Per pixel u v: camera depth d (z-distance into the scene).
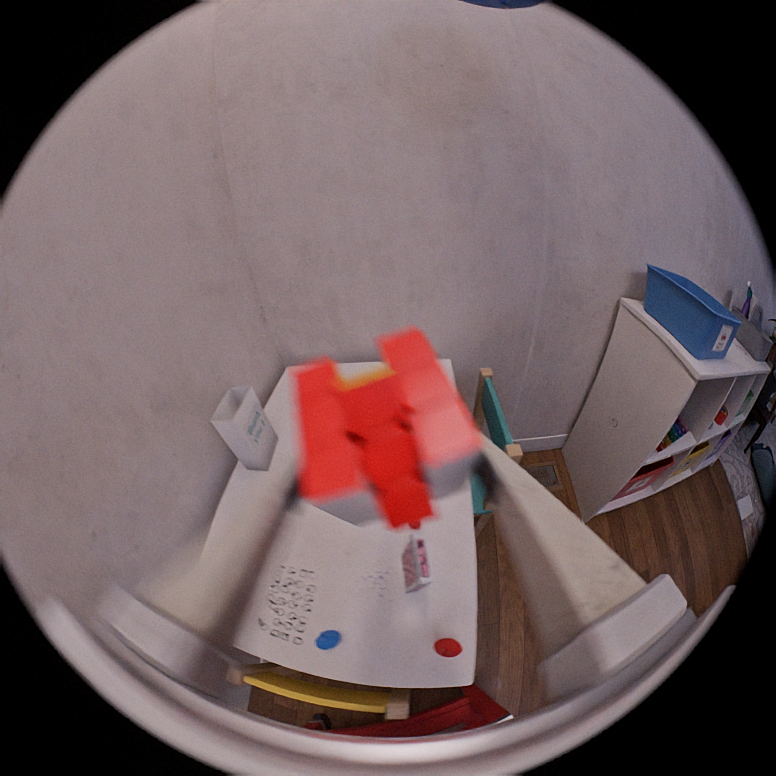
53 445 0.135
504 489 0.064
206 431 0.469
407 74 0.281
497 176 0.420
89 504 0.174
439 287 0.619
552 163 0.360
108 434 0.237
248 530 0.053
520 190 0.428
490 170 0.415
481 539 0.743
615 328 0.556
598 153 0.291
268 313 0.712
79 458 0.177
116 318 0.254
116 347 0.259
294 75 0.282
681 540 0.365
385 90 0.317
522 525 0.051
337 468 0.078
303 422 0.091
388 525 0.086
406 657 0.212
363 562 0.340
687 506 0.449
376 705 0.147
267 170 0.455
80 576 0.105
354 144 0.415
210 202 0.424
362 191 0.489
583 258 0.489
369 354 0.768
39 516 0.079
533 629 0.441
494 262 0.555
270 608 0.279
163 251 0.330
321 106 0.349
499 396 0.813
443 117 0.349
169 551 0.302
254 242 0.578
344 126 0.385
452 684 0.165
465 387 0.806
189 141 0.291
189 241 0.391
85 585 0.105
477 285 0.600
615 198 0.352
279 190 0.490
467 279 0.594
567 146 0.315
